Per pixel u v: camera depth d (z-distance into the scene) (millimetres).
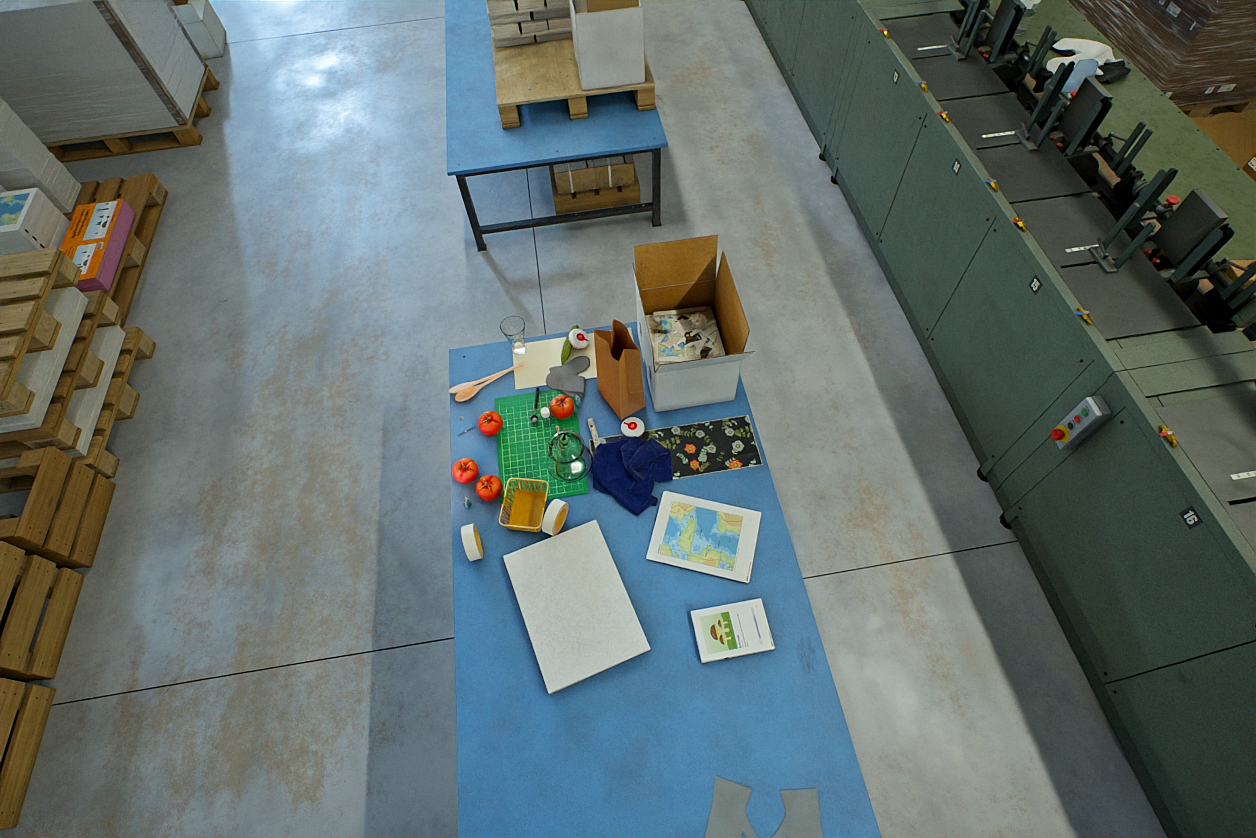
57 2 3477
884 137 3114
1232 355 1973
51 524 2558
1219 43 3531
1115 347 2014
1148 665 2012
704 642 1910
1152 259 2311
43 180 3532
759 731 1799
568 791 1739
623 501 2162
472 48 3702
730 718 1819
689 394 2291
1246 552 1652
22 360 2662
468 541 2007
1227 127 3713
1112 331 2037
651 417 2350
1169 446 1818
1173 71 3631
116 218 3500
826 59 3607
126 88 3882
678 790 1731
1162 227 2191
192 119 4176
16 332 2577
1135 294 2113
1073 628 2342
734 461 2243
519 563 2043
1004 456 2574
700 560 2053
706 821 1691
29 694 2344
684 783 1739
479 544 2097
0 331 2559
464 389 2408
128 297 3491
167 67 4014
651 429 2323
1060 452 2254
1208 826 1885
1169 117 2587
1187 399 1906
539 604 1973
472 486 2230
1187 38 3522
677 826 1687
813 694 1844
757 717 1818
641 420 2345
